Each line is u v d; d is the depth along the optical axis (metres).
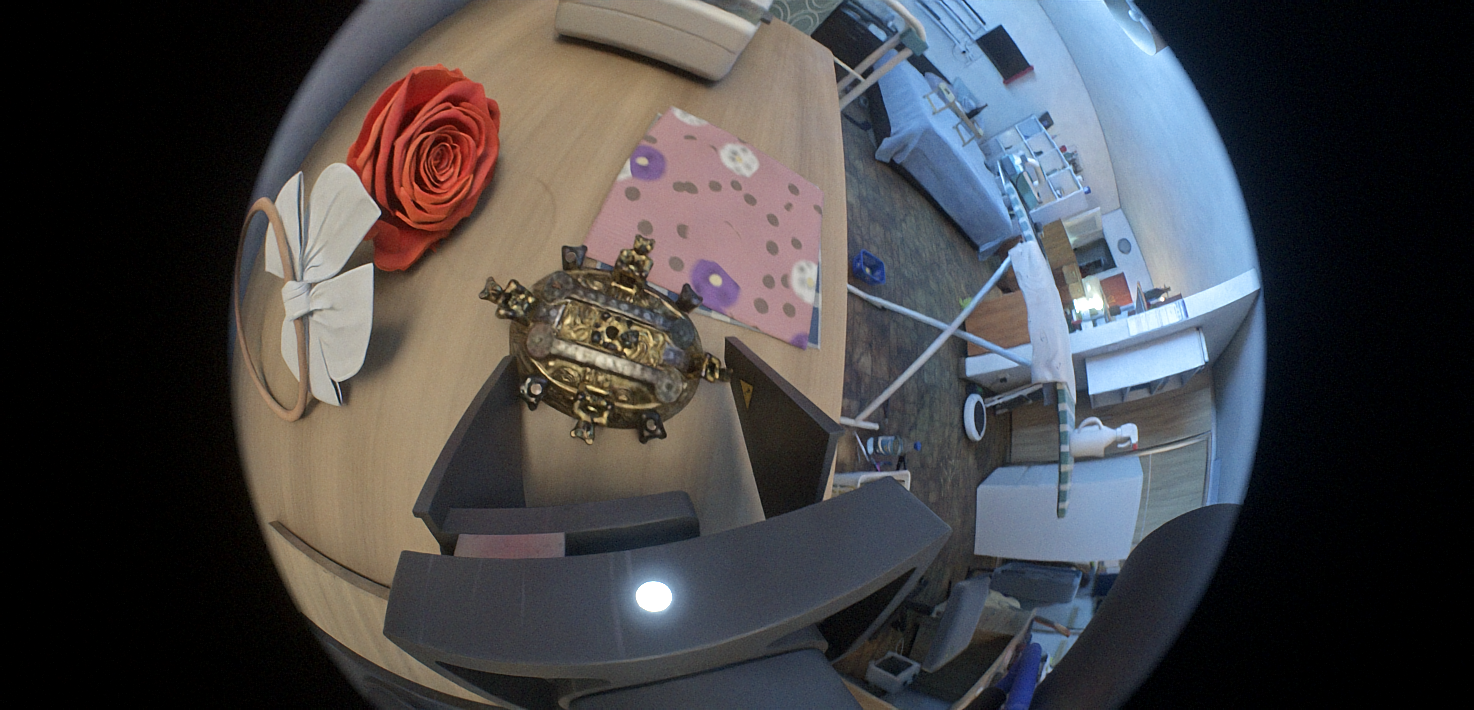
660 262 0.149
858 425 1.326
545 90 0.132
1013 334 1.650
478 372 0.101
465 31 0.093
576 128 0.140
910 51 0.307
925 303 1.877
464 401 0.096
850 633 0.062
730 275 0.168
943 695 0.847
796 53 0.287
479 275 0.107
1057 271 2.320
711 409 0.149
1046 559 1.229
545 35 0.133
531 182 0.124
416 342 0.087
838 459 1.266
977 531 1.803
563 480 0.111
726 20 0.134
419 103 0.050
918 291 1.861
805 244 0.200
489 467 0.065
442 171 0.072
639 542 0.051
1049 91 1.801
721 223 0.172
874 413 1.424
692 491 0.136
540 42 0.131
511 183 0.118
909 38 0.283
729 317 0.163
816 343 0.187
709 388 0.151
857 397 1.387
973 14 1.357
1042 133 2.207
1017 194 0.738
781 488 0.095
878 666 1.086
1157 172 0.775
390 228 0.061
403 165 0.057
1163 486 0.702
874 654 1.159
